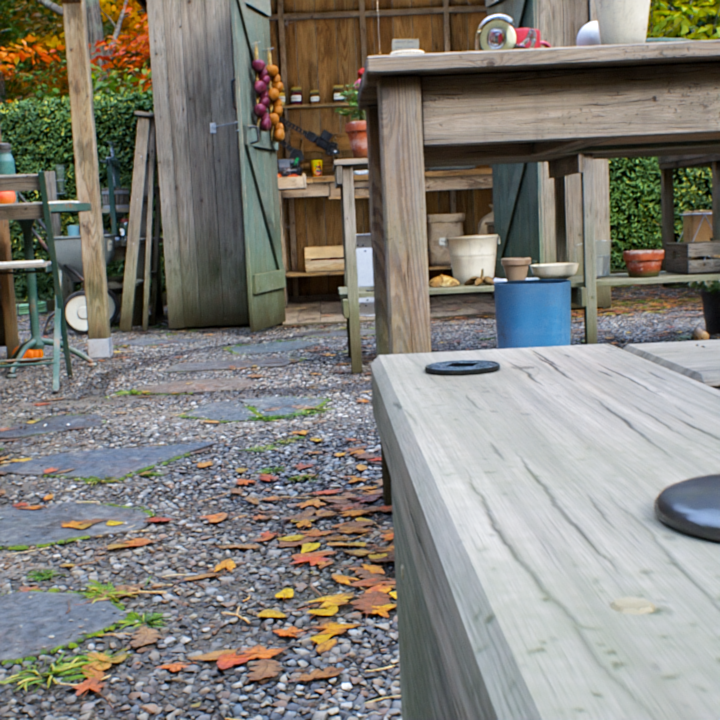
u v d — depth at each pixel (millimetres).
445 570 272
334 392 4016
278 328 6590
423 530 331
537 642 211
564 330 2129
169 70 6560
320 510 2356
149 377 4676
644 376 533
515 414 449
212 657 1587
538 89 1841
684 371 561
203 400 3939
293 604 1814
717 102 1853
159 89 6554
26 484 2780
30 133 9023
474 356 638
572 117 1848
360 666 1556
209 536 2215
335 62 8523
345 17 8457
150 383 4476
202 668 1563
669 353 620
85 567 2058
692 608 225
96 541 2231
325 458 2908
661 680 192
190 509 2452
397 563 643
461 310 7067
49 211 4313
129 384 4457
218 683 1520
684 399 465
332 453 2952
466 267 4704
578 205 6729
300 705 1440
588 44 1967
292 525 2290
